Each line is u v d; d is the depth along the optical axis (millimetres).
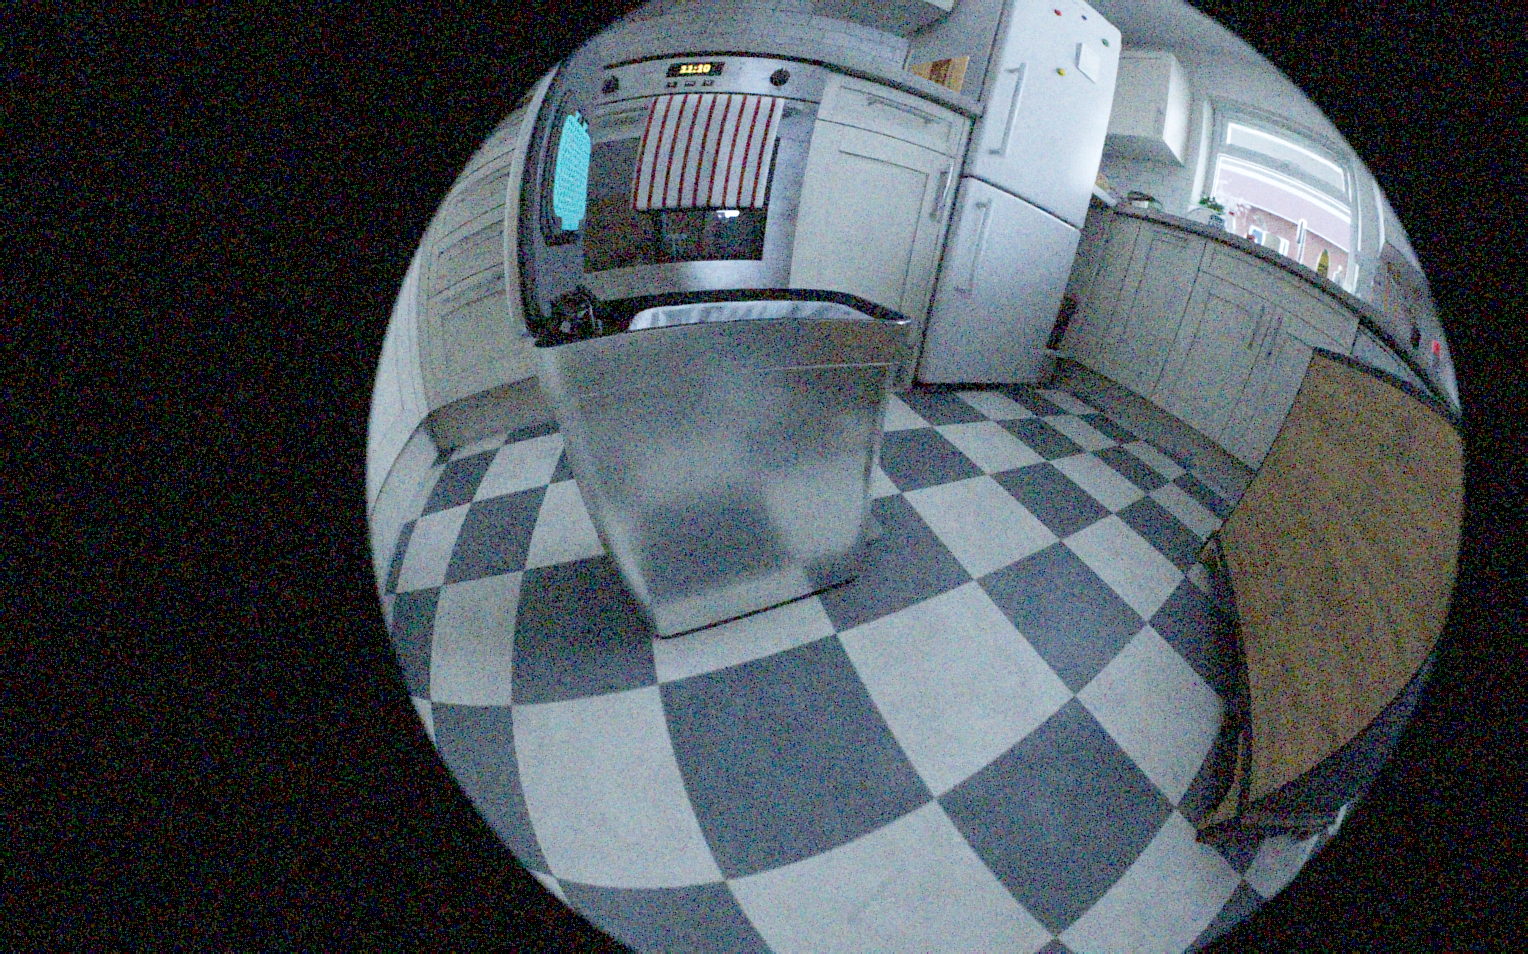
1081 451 1038
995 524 666
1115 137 1166
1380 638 115
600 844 123
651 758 232
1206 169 1086
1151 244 1066
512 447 509
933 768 304
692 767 243
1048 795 284
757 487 316
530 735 171
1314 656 218
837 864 202
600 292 503
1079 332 1465
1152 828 233
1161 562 662
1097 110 713
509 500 404
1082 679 418
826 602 457
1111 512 785
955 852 228
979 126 667
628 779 202
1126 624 509
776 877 176
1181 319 1064
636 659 314
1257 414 898
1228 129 820
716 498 296
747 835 205
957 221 834
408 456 217
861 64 439
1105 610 530
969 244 880
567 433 188
